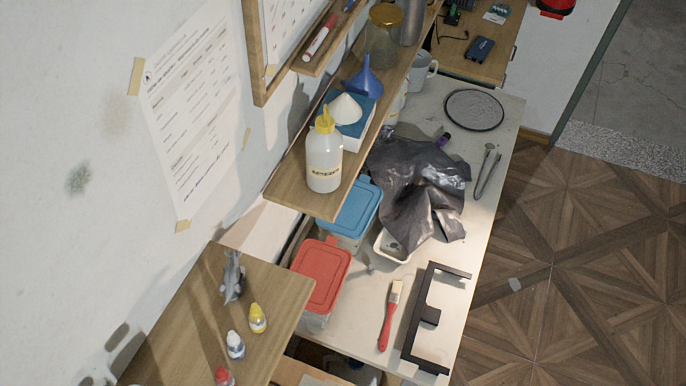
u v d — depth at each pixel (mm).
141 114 626
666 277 2392
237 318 847
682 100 3093
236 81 828
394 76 1312
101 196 605
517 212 2571
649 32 3471
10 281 516
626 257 2444
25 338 563
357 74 1241
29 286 543
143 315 793
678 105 3067
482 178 1649
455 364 2116
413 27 1336
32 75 461
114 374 769
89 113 543
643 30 3482
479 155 1705
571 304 2292
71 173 546
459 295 1408
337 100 1136
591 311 2276
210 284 881
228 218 981
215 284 881
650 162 2797
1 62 429
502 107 1827
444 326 1355
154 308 819
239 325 840
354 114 1143
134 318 770
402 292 1407
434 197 1530
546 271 2384
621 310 2285
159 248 772
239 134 902
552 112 2691
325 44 1011
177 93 681
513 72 2604
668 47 3384
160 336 825
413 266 1455
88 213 593
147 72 610
